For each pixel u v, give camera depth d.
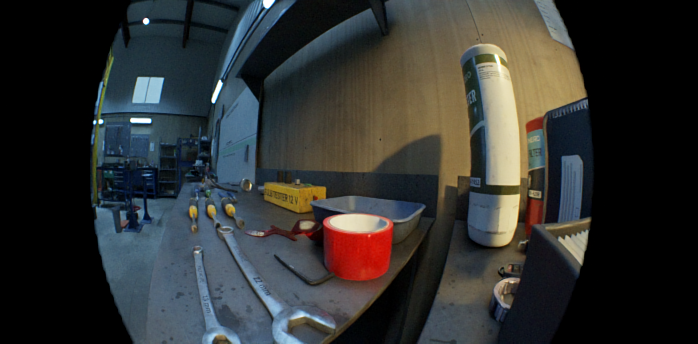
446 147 0.443
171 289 0.080
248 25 2.030
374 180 0.566
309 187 0.514
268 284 0.148
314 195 0.519
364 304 0.142
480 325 0.075
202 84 4.881
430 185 0.447
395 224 0.277
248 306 0.116
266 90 1.198
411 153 0.517
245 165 1.342
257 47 0.801
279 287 0.157
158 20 1.719
